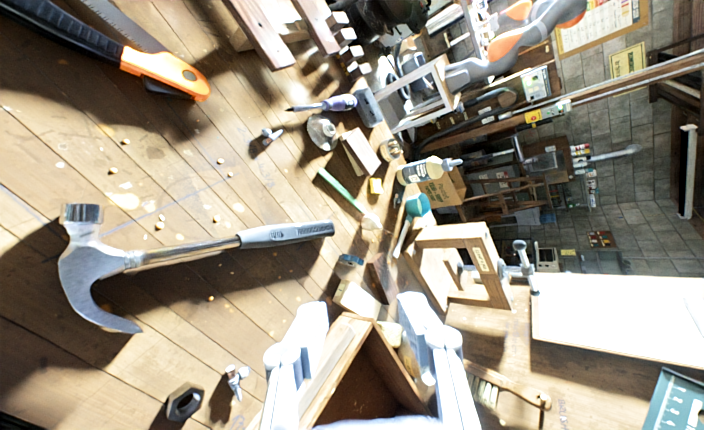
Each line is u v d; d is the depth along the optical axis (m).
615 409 0.457
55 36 0.221
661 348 0.473
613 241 3.476
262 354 0.329
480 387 0.537
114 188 0.245
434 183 2.180
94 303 0.212
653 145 3.377
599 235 3.659
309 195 0.434
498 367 0.600
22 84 0.212
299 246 0.401
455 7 3.288
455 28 3.539
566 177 3.772
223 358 0.294
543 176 2.309
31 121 0.213
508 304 0.645
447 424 0.052
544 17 1.458
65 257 0.201
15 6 0.202
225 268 0.311
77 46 0.230
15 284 0.194
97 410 0.215
